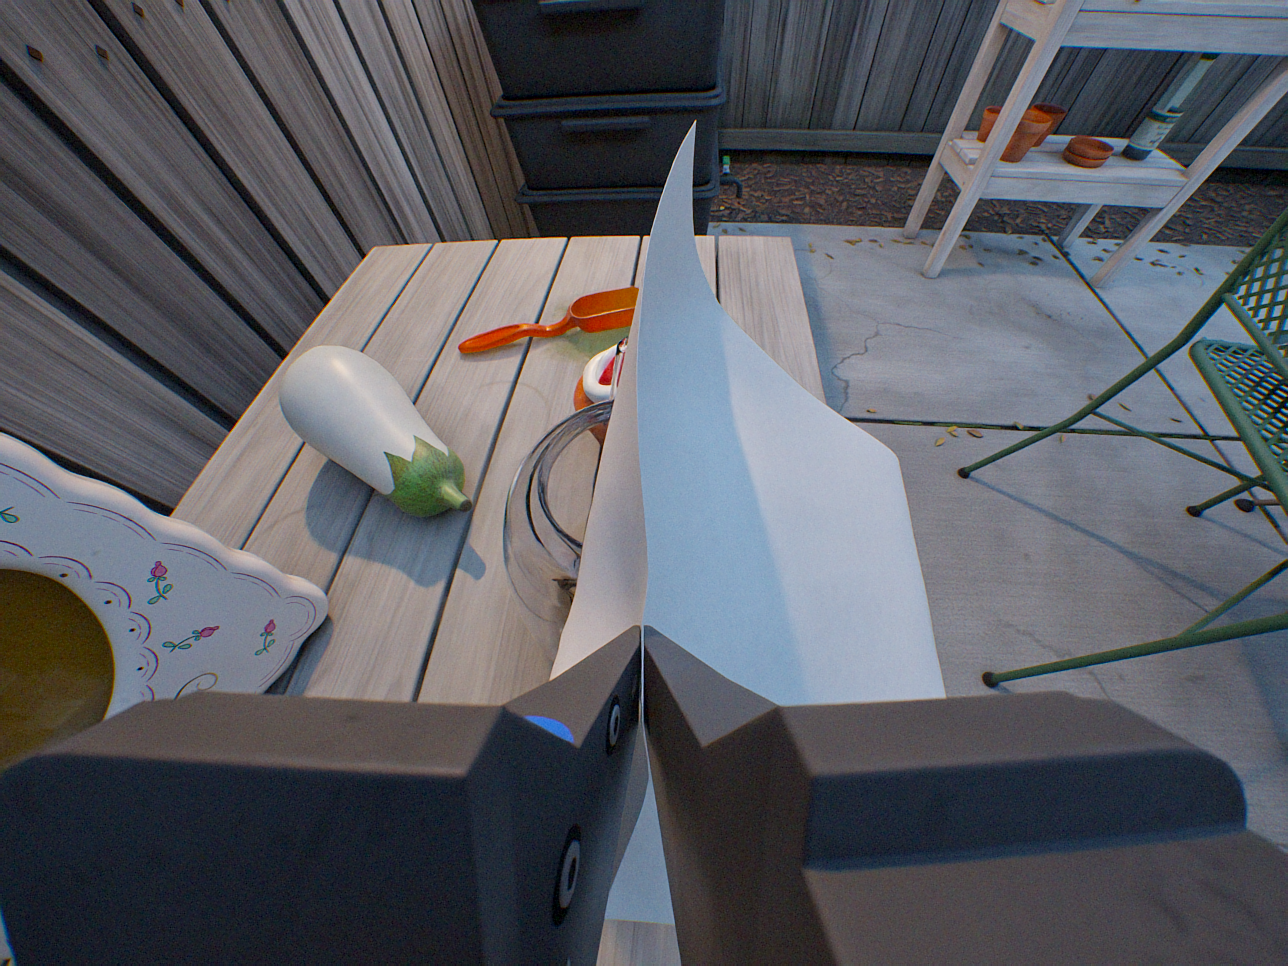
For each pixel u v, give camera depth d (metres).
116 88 0.307
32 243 0.270
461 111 0.813
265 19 0.416
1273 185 1.665
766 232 1.498
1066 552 0.816
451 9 0.744
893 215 1.558
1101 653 0.544
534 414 0.329
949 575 0.806
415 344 0.384
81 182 0.293
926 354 1.134
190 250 0.373
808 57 1.511
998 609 0.765
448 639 0.241
